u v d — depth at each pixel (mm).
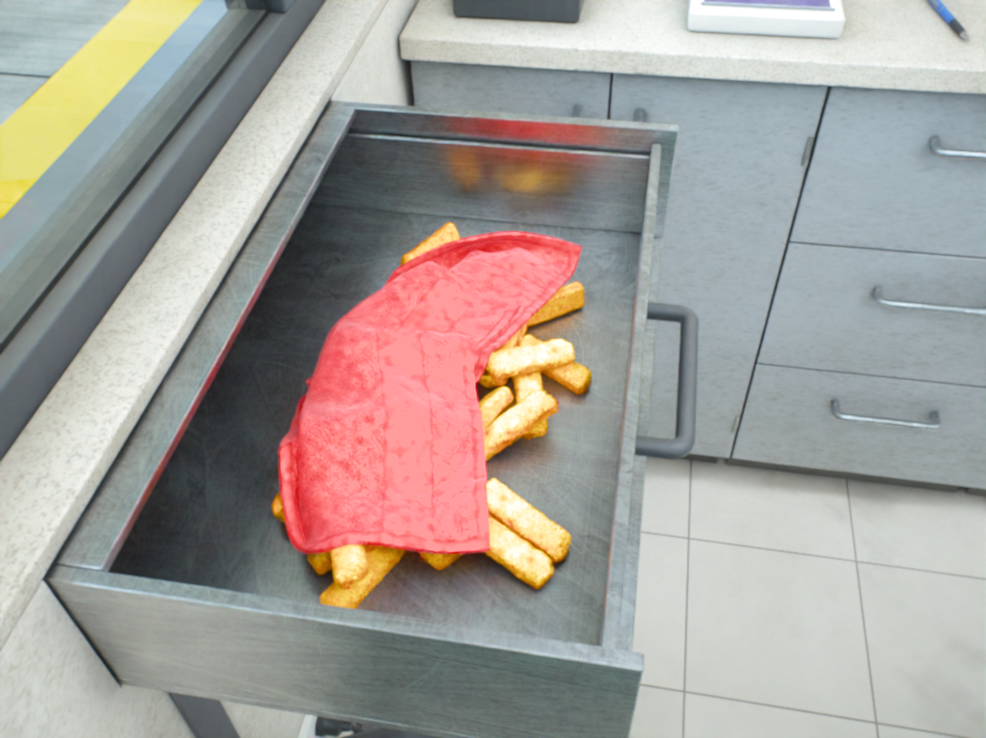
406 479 724
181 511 751
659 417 1637
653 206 845
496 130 948
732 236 1329
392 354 780
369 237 1006
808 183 1245
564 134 937
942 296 1340
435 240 962
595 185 964
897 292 1349
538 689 553
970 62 1088
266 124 899
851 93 1144
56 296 665
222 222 786
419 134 968
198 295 720
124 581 561
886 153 1194
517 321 847
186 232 777
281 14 988
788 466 1774
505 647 524
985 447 1547
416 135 969
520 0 1175
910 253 1298
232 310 735
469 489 715
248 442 801
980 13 1177
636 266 959
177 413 658
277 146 870
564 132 935
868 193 1240
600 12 1210
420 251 949
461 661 544
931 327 1385
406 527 682
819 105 1163
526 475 768
